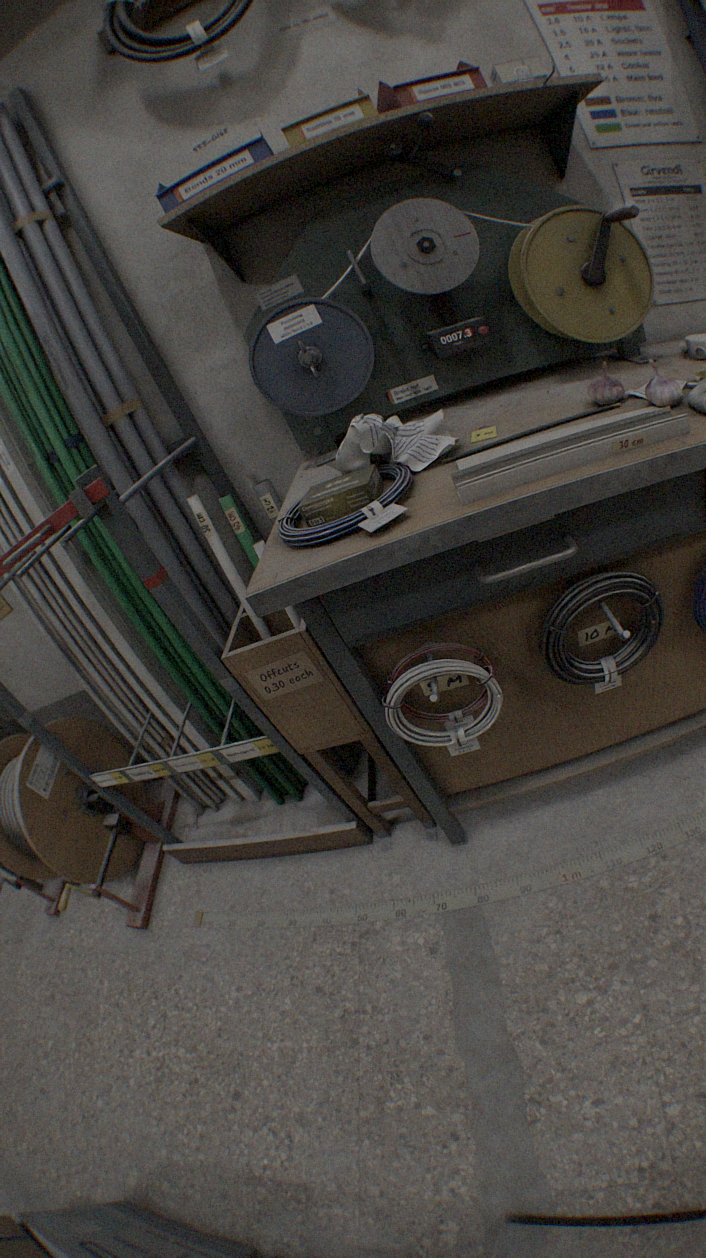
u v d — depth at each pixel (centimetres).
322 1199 41.9
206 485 102.4
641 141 48.7
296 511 63.5
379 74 44.9
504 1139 45.6
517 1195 35.5
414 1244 31.3
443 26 36.7
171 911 114.7
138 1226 31.7
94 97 40.4
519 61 34.4
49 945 113.3
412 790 100.2
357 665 67.3
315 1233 35.4
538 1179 36.9
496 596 60.5
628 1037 53.2
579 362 82.1
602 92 42.7
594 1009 60.7
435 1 32.6
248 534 84.3
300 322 62.5
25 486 79.3
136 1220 33.7
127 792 143.9
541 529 52.8
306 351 63.5
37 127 40.1
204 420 92.5
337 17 35.4
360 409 82.6
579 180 57.6
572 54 37.8
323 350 65.7
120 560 88.0
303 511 58.5
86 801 121.8
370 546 49.1
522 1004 67.7
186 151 53.3
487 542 53.9
